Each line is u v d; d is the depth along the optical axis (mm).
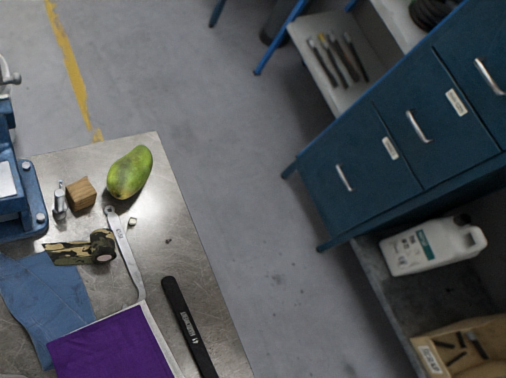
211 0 1964
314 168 1478
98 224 580
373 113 1193
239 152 1710
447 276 1385
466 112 959
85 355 520
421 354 1283
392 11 1193
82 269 559
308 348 1473
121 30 1875
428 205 1232
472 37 910
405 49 1172
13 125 478
